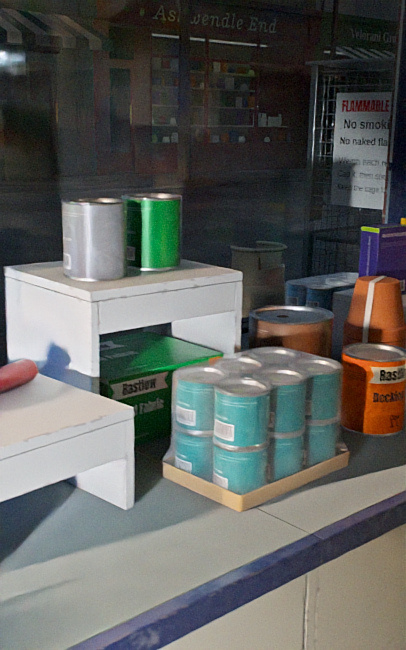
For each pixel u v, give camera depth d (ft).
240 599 3.200
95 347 4.120
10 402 3.674
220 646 3.252
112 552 3.362
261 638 3.415
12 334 4.693
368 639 3.952
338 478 4.094
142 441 4.464
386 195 8.564
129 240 4.646
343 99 10.228
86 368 4.158
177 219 4.661
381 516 3.757
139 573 3.212
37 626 2.878
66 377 4.316
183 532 3.531
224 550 3.393
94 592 3.082
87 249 4.272
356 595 3.817
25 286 4.506
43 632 2.846
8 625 2.883
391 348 4.814
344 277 7.012
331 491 3.950
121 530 3.539
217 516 3.678
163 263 4.646
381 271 5.945
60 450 3.389
